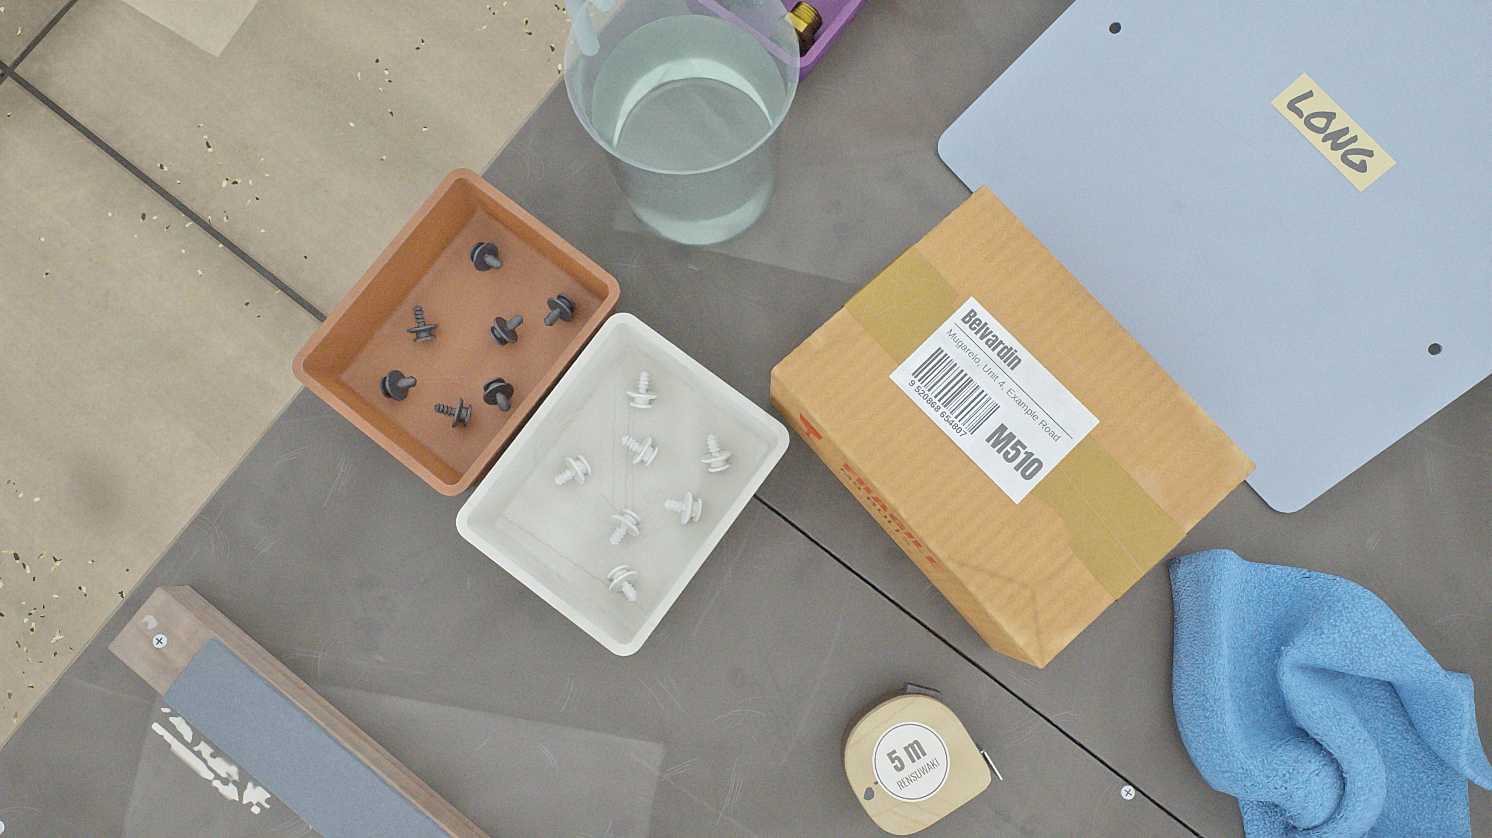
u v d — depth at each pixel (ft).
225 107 5.286
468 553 1.935
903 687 1.889
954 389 1.639
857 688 1.890
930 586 1.915
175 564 1.940
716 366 1.981
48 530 4.982
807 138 2.045
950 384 1.640
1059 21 1.917
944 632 1.902
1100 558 1.595
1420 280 1.784
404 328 1.990
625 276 2.009
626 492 1.938
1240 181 1.855
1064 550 1.599
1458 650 1.885
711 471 1.903
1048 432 1.628
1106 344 1.645
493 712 1.892
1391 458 1.938
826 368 1.645
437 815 1.785
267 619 1.922
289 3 5.365
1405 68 1.745
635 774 1.873
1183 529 1.600
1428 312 1.787
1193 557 1.850
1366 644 1.745
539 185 2.039
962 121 2.002
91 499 5.001
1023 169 1.977
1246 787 1.702
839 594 1.915
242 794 1.877
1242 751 1.714
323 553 1.939
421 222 1.881
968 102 2.052
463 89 5.283
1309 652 1.766
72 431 5.051
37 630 4.913
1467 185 1.740
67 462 5.029
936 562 1.681
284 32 5.342
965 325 1.653
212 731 1.779
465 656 1.908
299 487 1.958
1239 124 1.842
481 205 1.995
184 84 5.307
